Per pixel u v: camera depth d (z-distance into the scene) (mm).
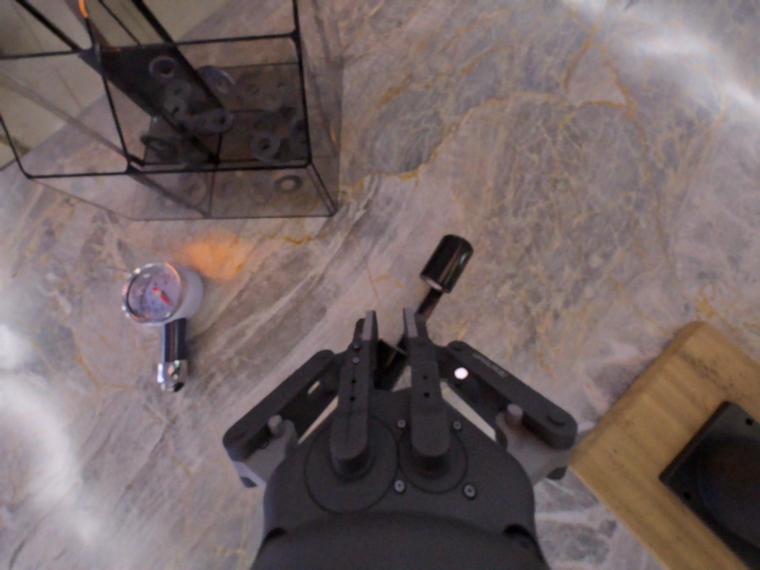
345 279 229
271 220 245
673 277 211
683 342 192
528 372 205
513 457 79
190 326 230
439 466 74
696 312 205
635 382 196
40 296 245
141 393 221
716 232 216
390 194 242
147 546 198
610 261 217
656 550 166
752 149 228
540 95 252
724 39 252
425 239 231
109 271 245
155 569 194
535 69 259
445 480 74
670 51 253
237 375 219
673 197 224
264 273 235
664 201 224
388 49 275
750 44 249
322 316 224
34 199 267
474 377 111
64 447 216
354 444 78
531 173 237
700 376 184
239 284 234
